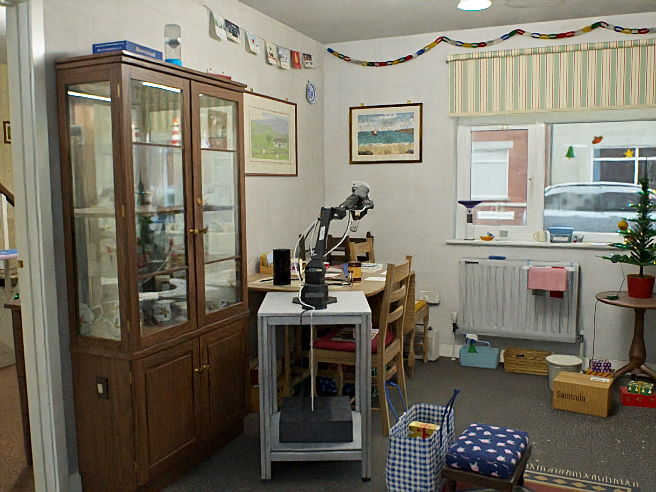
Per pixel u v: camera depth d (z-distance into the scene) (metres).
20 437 3.070
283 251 3.267
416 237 4.521
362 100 4.582
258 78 3.775
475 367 4.227
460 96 4.220
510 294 4.176
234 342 2.967
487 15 3.863
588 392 3.315
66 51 2.377
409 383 3.904
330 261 4.757
